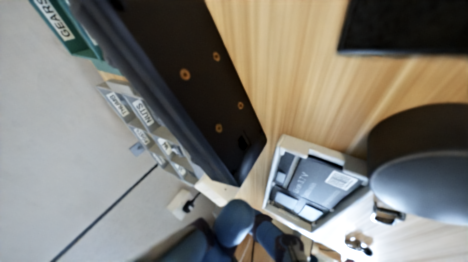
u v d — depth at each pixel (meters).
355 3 0.065
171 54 0.080
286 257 0.085
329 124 0.113
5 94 0.194
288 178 0.177
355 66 0.084
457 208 0.070
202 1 0.095
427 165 0.065
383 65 0.078
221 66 0.106
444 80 0.071
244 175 0.125
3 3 0.175
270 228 0.112
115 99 0.239
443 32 0.059
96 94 0.271
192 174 0.298
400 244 0.165
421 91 0.077
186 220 0.662
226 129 0.110
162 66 0.076
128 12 0.066
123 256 0.429
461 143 0.059
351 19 0.068
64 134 0.251
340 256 0.539
